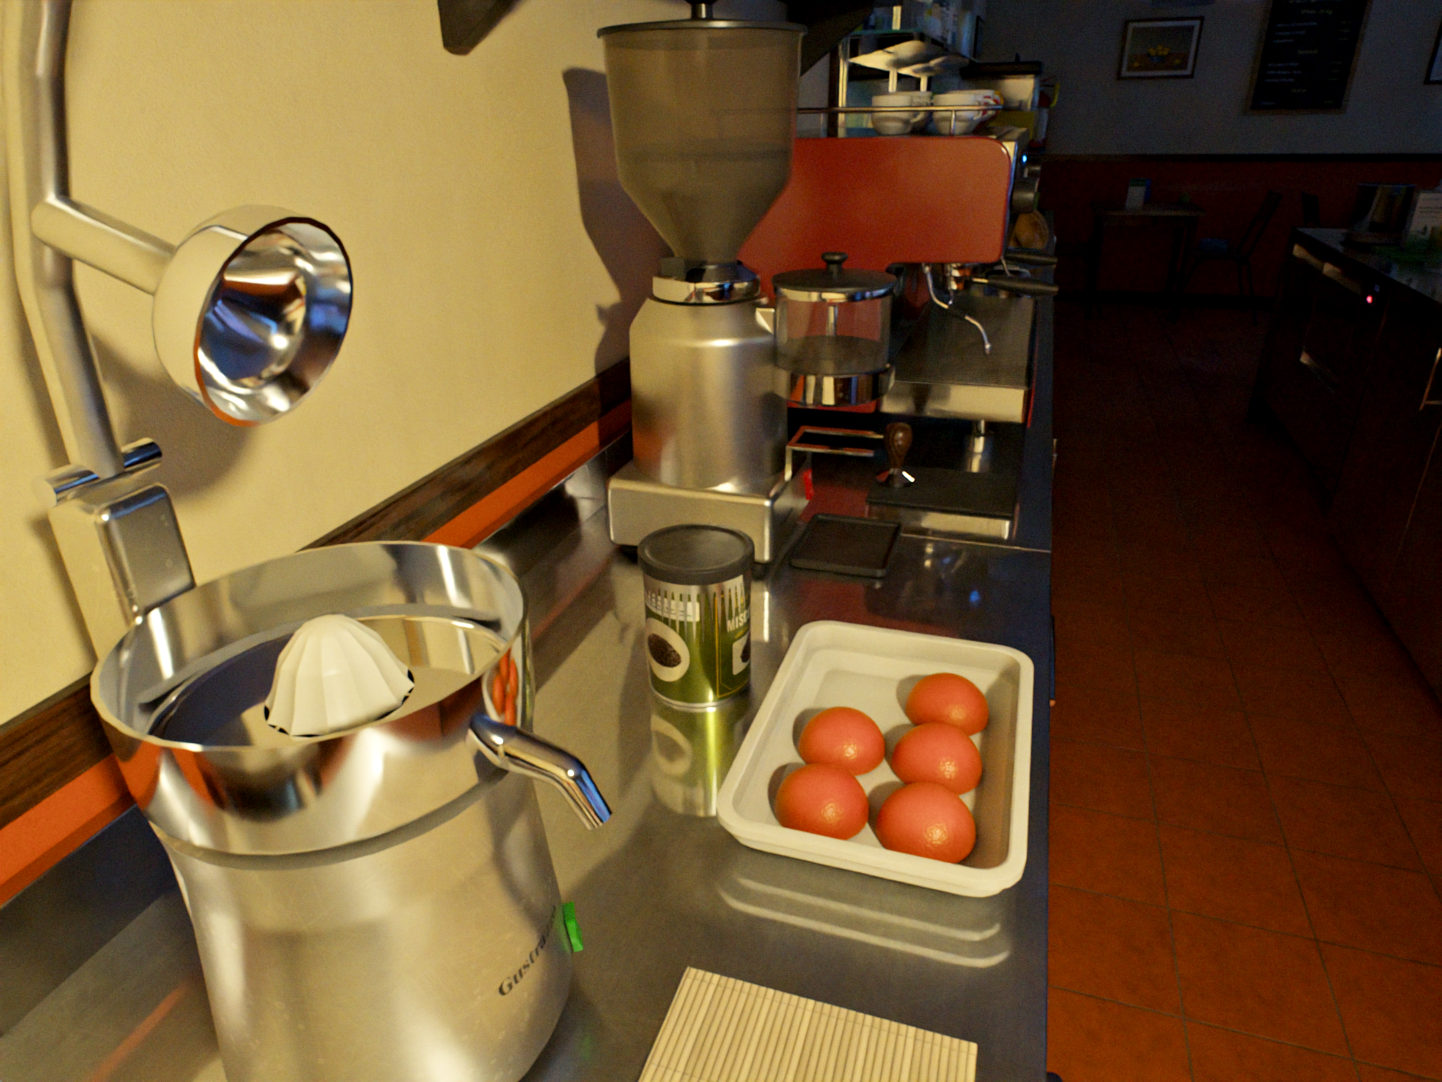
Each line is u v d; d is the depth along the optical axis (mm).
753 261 1416
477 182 954
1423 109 6130
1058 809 2032
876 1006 569
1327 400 3400
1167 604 2857
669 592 812
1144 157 6724
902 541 1180
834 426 1613
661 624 832
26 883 565
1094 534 3332
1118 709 2365
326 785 377
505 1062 490
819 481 1376
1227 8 6235
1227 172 6614
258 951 424
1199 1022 1556
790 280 1011
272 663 496
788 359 1037
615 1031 557
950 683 816
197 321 341
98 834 605
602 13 1166
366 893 412
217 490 687
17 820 572
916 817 671
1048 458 1450
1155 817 2005
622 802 742
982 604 1028
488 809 441
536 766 432
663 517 1110
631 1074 532
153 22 594
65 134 382
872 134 1435
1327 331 3499
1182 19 6320
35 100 368
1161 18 6354
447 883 438
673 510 1101
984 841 688
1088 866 1879
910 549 1159
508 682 432
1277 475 3830
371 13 779
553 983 524
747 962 600
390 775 388
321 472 788
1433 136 6171
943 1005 569
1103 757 2192
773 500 1067
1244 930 1727
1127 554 3179
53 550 573
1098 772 2143
